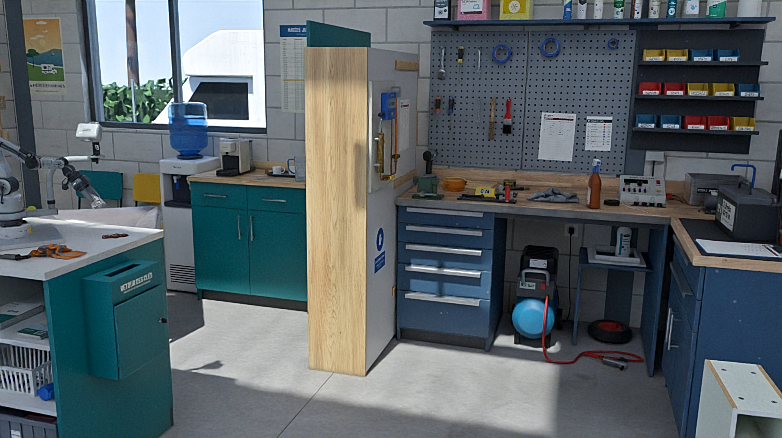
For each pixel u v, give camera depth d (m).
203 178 4.376
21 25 5.164
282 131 4.688
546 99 4.092
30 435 2.515
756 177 3.848
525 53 4.074
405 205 3.729
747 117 3.774
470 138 4.281
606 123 4.014
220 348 3.833
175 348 3.825
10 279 2.748
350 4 4.359
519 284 3.850
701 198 3.586
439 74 4.217
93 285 2.356
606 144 4.039
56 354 2.281
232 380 3.436
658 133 3.944
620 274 4.183
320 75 3.231
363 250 3.350
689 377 2.698
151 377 2.811
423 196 3.708
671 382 3.107
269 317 4.330
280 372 3.535
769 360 2.592
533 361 3.712
